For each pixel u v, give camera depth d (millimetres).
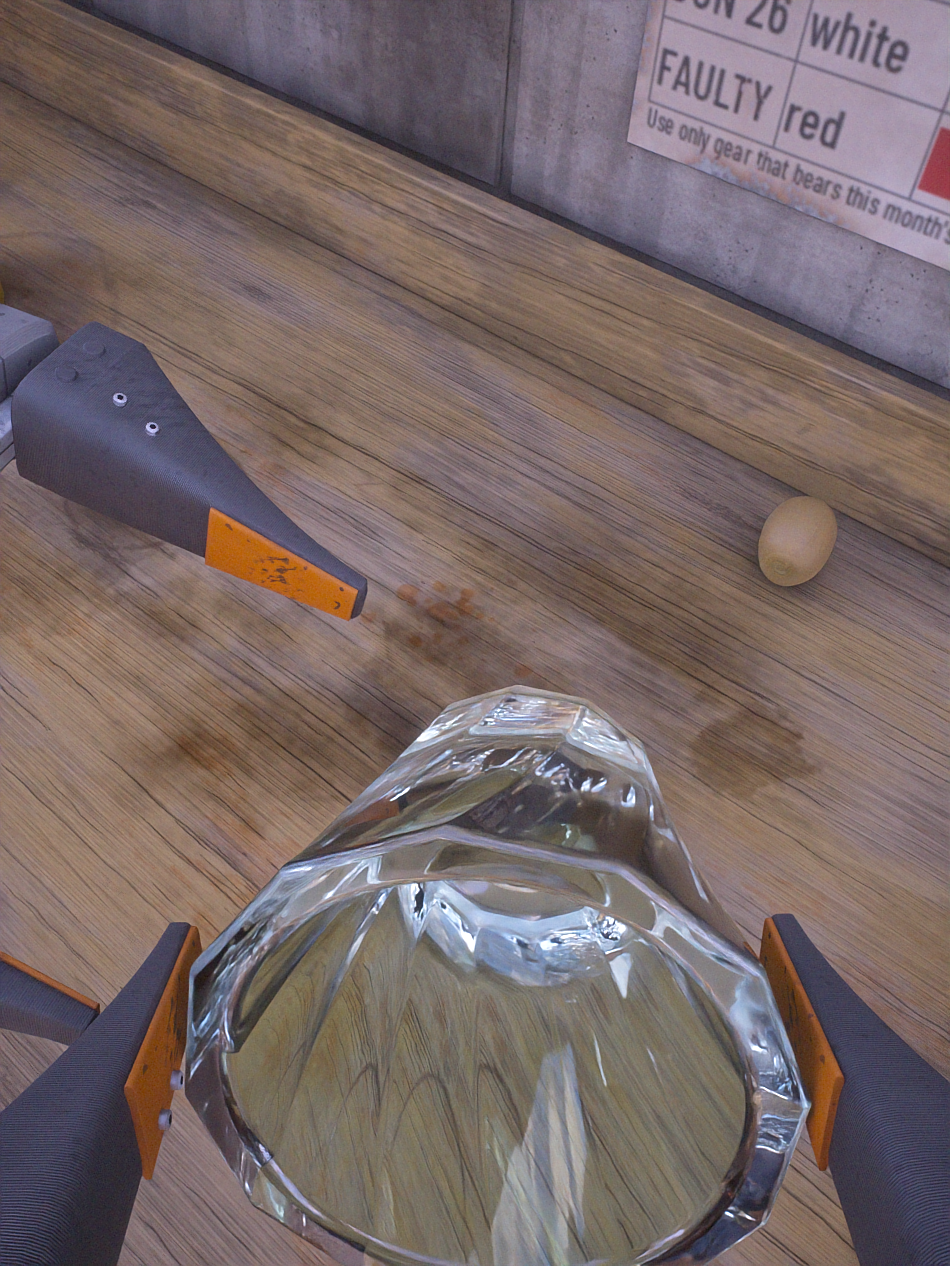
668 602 594
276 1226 388
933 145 538
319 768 514
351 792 507
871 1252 125
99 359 223
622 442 681
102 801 498
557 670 559
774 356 611
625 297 656
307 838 490
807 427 626
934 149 539
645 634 578
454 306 759
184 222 829
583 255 659
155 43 893
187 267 789
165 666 550
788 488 660
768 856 494
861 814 511
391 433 677
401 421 685
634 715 543
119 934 456
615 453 674
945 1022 448
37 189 851
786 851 497
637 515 638
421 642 568
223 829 491
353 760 518
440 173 715
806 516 575
